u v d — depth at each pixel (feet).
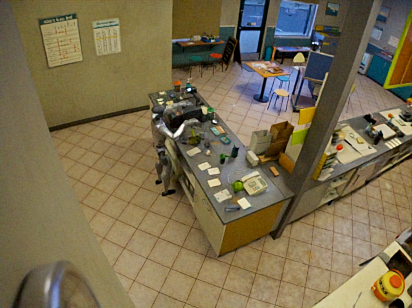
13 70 1.038
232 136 10.142
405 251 6.512
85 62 12.472
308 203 9.464
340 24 26.005
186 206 10.999
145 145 13.705
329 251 9.730
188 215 10.664
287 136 9.476
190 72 19.991
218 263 9.166
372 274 5.933
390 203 11.865
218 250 8.389
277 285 8.613
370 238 10.231
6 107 0.888
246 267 9.110
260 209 7.651
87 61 12.492
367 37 4.620
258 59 24.696
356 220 10.973
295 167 7.832
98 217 10.122
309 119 6.638
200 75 20.663
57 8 9.978
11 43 1.043
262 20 21.840
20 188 0.881
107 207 10.546
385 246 9.898
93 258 2.123
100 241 9.324
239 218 7.399
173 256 9.227
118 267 8.641
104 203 10.681
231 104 17.570
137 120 15.345
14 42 1.094
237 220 7.443
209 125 10.563
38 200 1.082
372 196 12.176
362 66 25.248
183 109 10.006
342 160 9.608
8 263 0.602
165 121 10.537
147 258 9.059
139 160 12.825
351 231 10.502
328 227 10.635
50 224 1.168
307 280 8.771
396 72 6.497
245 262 9.262
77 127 14.444
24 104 1.165
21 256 0.705
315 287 8.553
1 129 0.801
